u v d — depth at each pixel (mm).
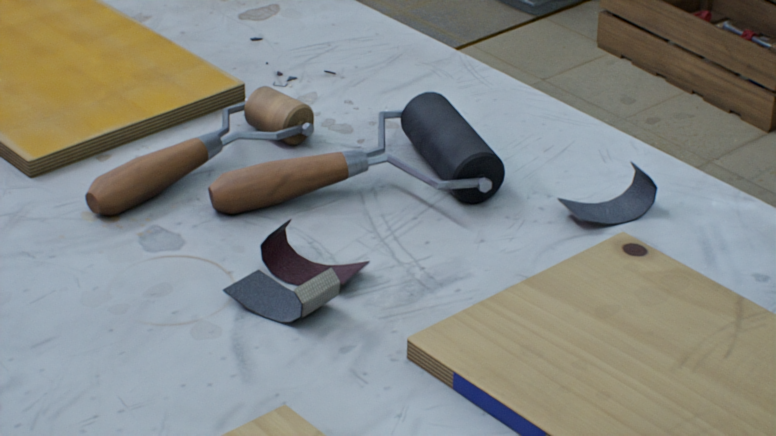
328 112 1327
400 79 1377
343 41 1435
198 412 1007
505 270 1140
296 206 1207
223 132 1256
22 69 1350
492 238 1174
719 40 3117
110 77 1340
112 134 1269
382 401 1018
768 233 1184
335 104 1339
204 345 1064
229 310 1097
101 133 1263
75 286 1118
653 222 1194
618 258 1126
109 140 1269
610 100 3192
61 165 1249
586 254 1130
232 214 1194
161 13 1479
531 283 1100
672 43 3405
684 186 1237
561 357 1032
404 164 1207
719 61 3133
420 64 1400
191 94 1318
